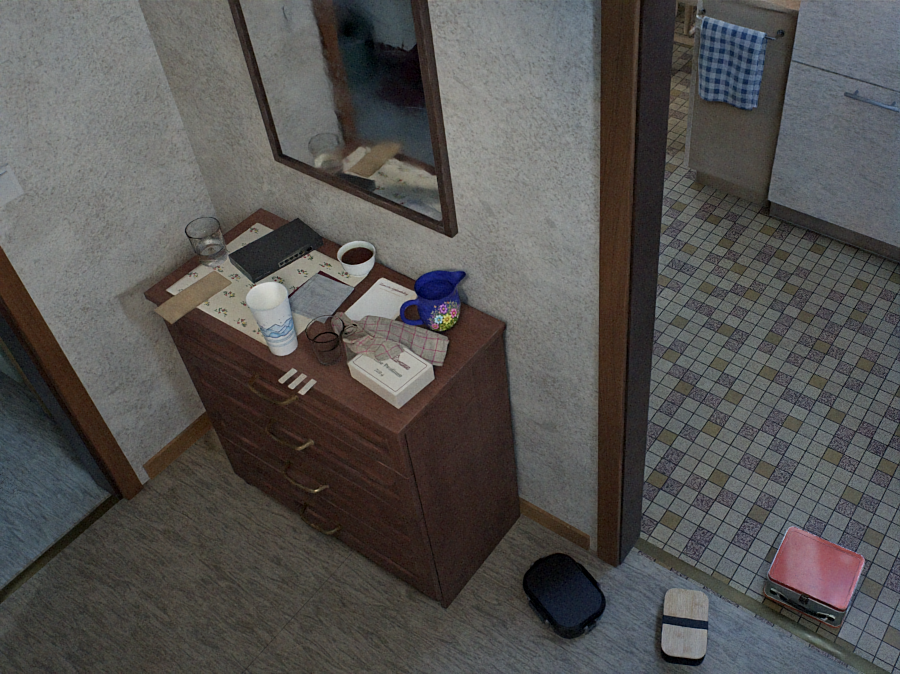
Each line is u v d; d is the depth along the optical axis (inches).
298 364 82.36
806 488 111.11
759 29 128.02
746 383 122.61
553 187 71.87
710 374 123.77
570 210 72.42
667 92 65.20
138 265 99.65
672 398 120.99
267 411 91.84
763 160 141.21
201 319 86.40
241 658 97.32
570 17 60.83
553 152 69.49
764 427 117.53
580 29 60.99
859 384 122.26
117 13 86.61
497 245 80.38
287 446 89.41
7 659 97.55
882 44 116.93
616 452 89.10
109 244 95.54
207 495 111.44
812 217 142.22
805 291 134.55
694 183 152.50
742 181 145.91
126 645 98.46
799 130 131.38
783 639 98.05
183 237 103.39
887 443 115.57
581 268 76.03
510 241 79.03
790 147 133.96
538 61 64.73
